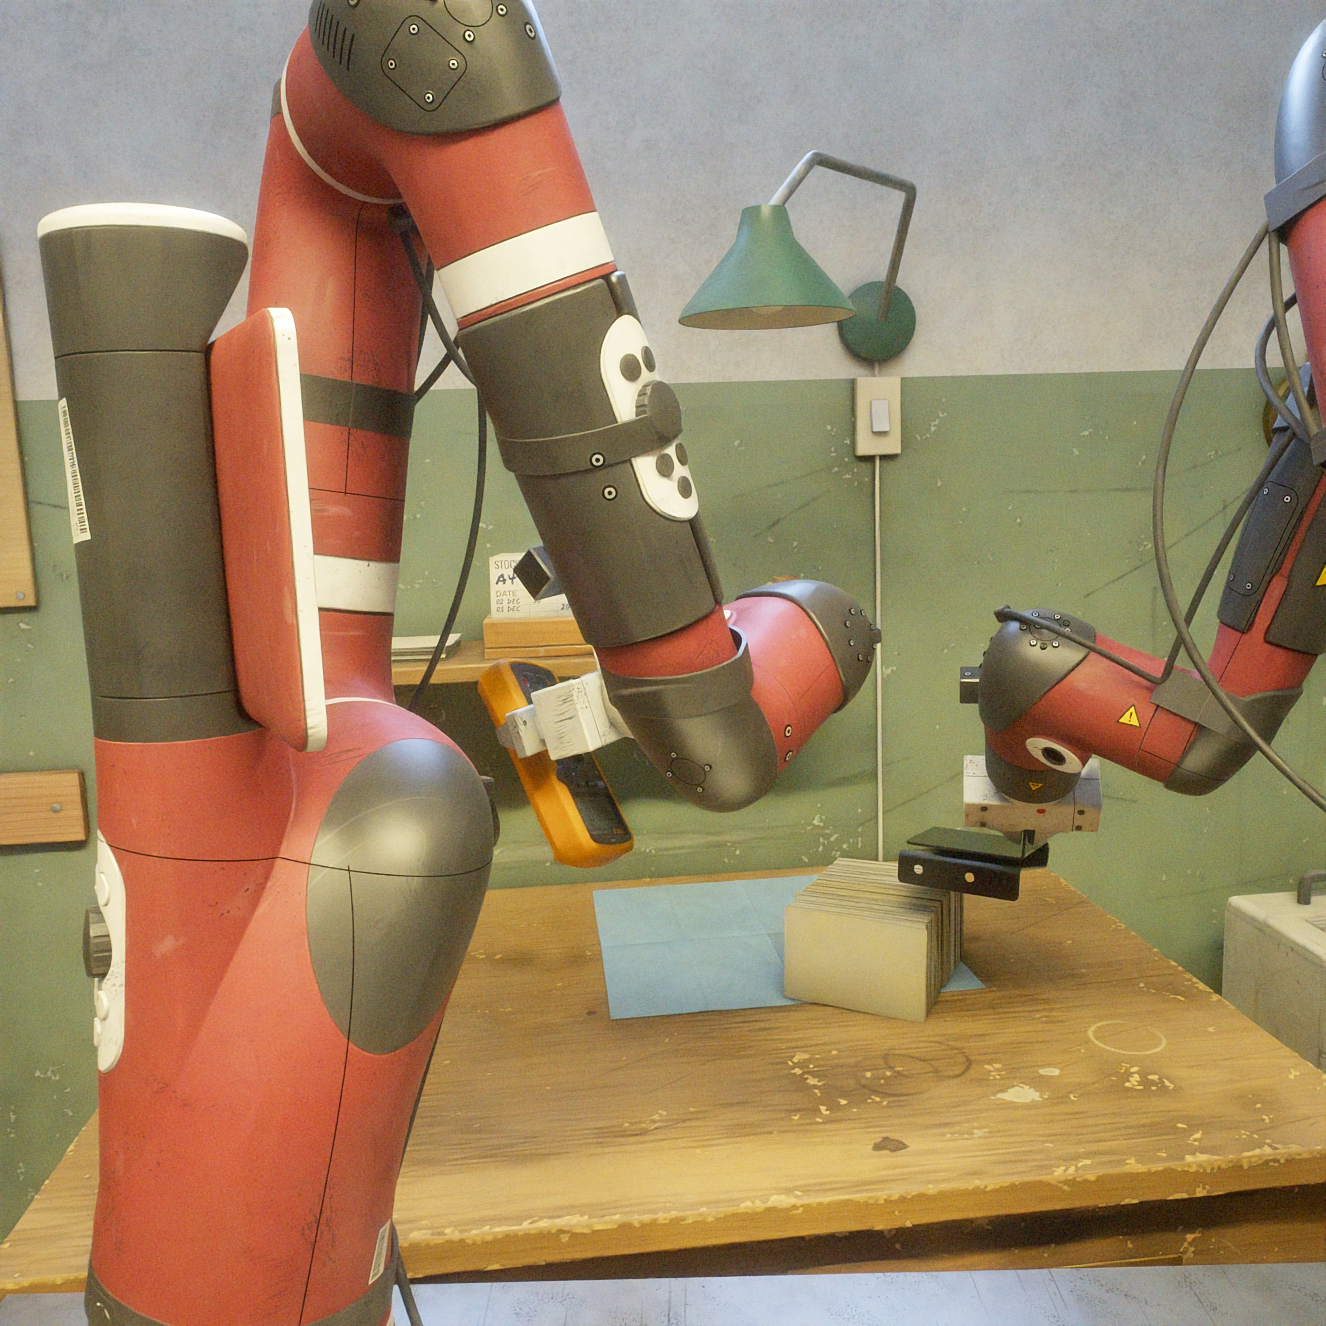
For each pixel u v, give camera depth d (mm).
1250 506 837
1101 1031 1132
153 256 477
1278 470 809
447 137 562
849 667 764
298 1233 515
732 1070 1082
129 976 514
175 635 498
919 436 1593
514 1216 877
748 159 1517
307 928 518
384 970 520
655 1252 907
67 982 1571
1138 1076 1046
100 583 498
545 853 1618
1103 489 1632
